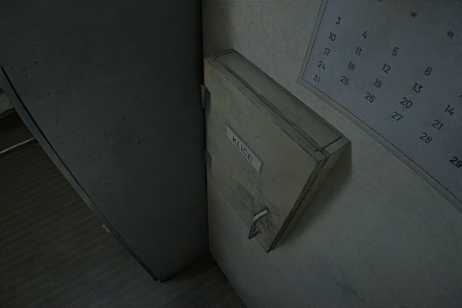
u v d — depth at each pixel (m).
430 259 0.299
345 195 0.394
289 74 0.387
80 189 0.644
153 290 1.580
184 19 0.502
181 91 0.630
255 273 1.029
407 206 0.303
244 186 0.553
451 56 0.195
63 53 0.403
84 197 0.673
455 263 0.267
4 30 0.315
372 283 0.420
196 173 0.944
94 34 0.415
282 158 0.380
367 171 0.338
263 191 0.483
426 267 0.308
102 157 0.617
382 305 0.418
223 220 1.096
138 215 0.899
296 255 0.633
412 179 0.283
